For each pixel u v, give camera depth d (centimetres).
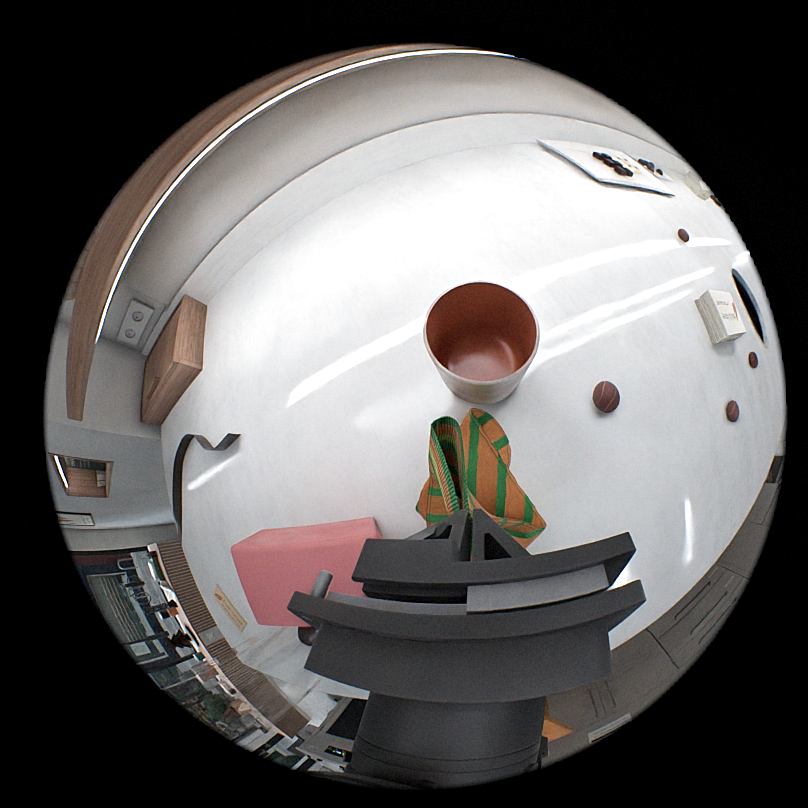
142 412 34.4
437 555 6.7
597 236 21.0
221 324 36.2
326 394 27.2
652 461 17.3
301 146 19.9
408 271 26.7
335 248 30.5
